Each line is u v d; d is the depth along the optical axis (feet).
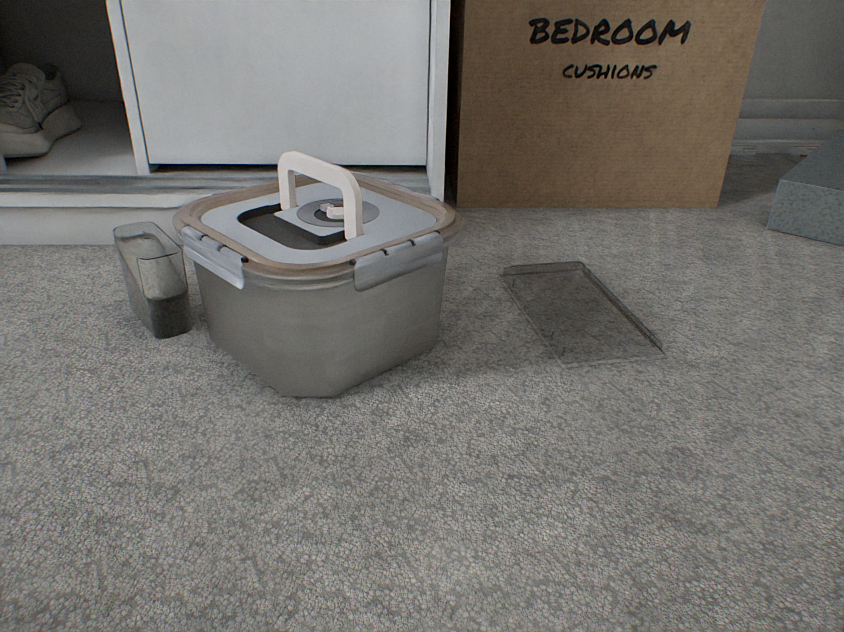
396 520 1.750
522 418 2.139
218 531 1.705
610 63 3.516
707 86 3.597
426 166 3.560
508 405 2.198
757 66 5.126
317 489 1.843
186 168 3.507
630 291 2.950
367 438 2.037
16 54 4.749
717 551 1.682
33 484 1.837
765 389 2.310
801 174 3.583
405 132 3.365
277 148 3.370
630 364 2.431
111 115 4.515
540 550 1.673
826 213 3.440
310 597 1.539
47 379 2.273
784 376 2.383
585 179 3.808
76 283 2.906
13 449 1.960
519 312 2.759
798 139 5.259
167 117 3.272
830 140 4.252
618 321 2.710
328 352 2.103
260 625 1.473
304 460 1.945
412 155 3.421
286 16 3.087
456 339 2.560
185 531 1.703
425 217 2.362
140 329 2.576
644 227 3.633
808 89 5.228
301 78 3.218
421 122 3.345
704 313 2.785
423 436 2.051
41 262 3.086
